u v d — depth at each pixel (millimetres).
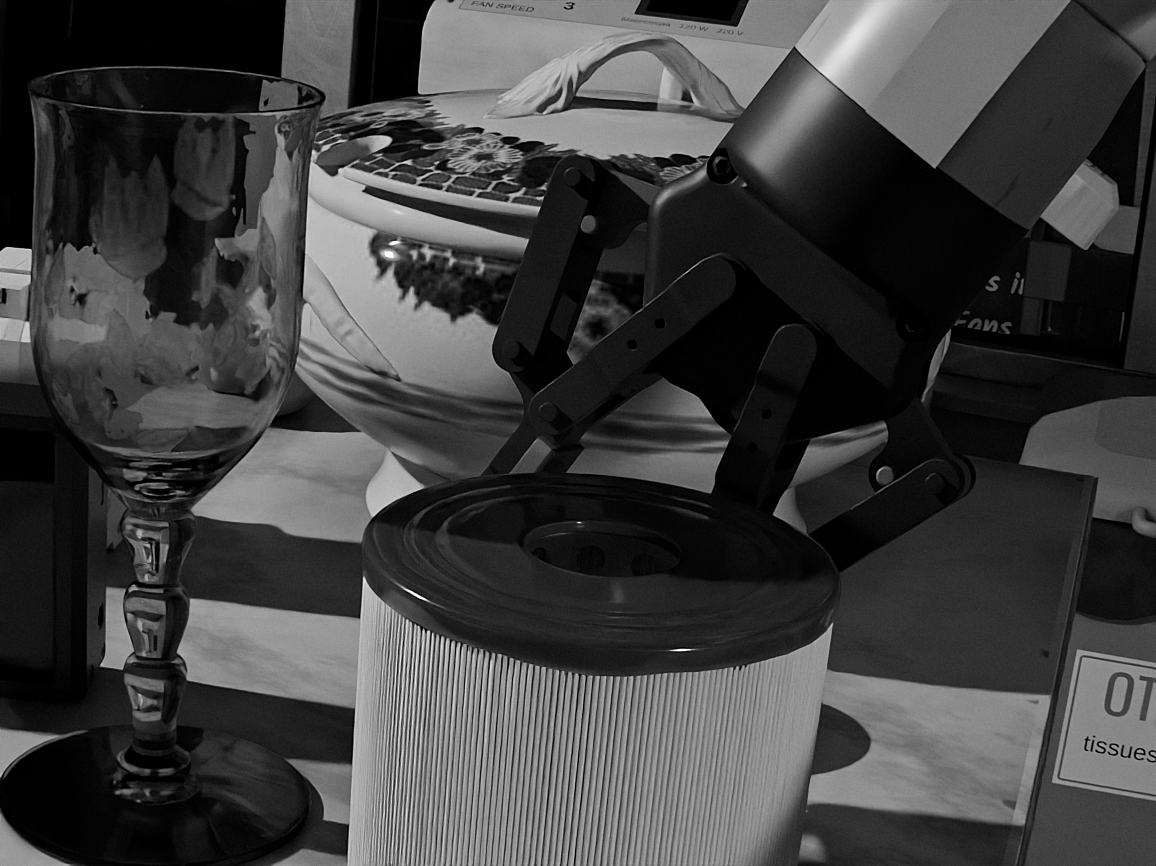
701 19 1710
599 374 555
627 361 548
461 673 446
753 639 444
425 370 684
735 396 544
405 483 769
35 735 594
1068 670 1672
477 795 452
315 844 550
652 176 686
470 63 1735
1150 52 510
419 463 738
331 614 700
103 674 638
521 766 446
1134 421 1756
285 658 663
